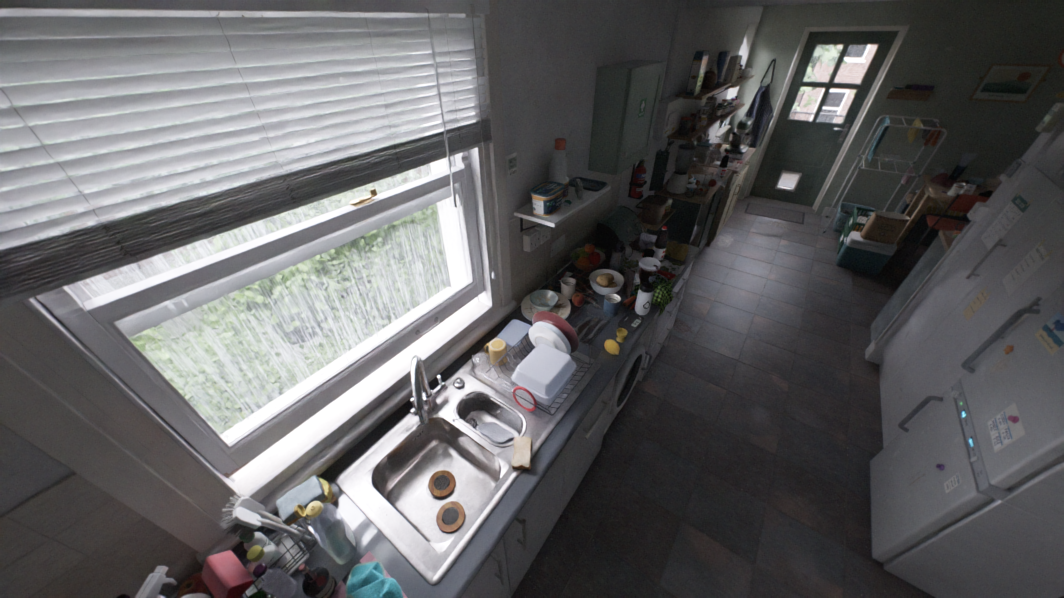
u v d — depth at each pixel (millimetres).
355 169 931
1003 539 1330
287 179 812
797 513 1932
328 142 865
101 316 701
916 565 1592
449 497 1312
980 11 3385
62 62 529
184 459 875
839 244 4111
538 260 1949
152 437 806
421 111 1043
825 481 2063
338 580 987
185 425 886
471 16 1090
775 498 1995
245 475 1104
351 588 964
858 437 2275
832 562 1754
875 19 3775
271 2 674
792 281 3647
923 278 2530
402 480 1360
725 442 2265
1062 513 1185
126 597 832
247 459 1047
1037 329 1343
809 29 4191
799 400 2505
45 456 681
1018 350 1387
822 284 3597
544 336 1489
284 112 772
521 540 1356
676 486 2056
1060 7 3142
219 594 862
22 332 604
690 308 3332
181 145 664
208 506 963
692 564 1758
